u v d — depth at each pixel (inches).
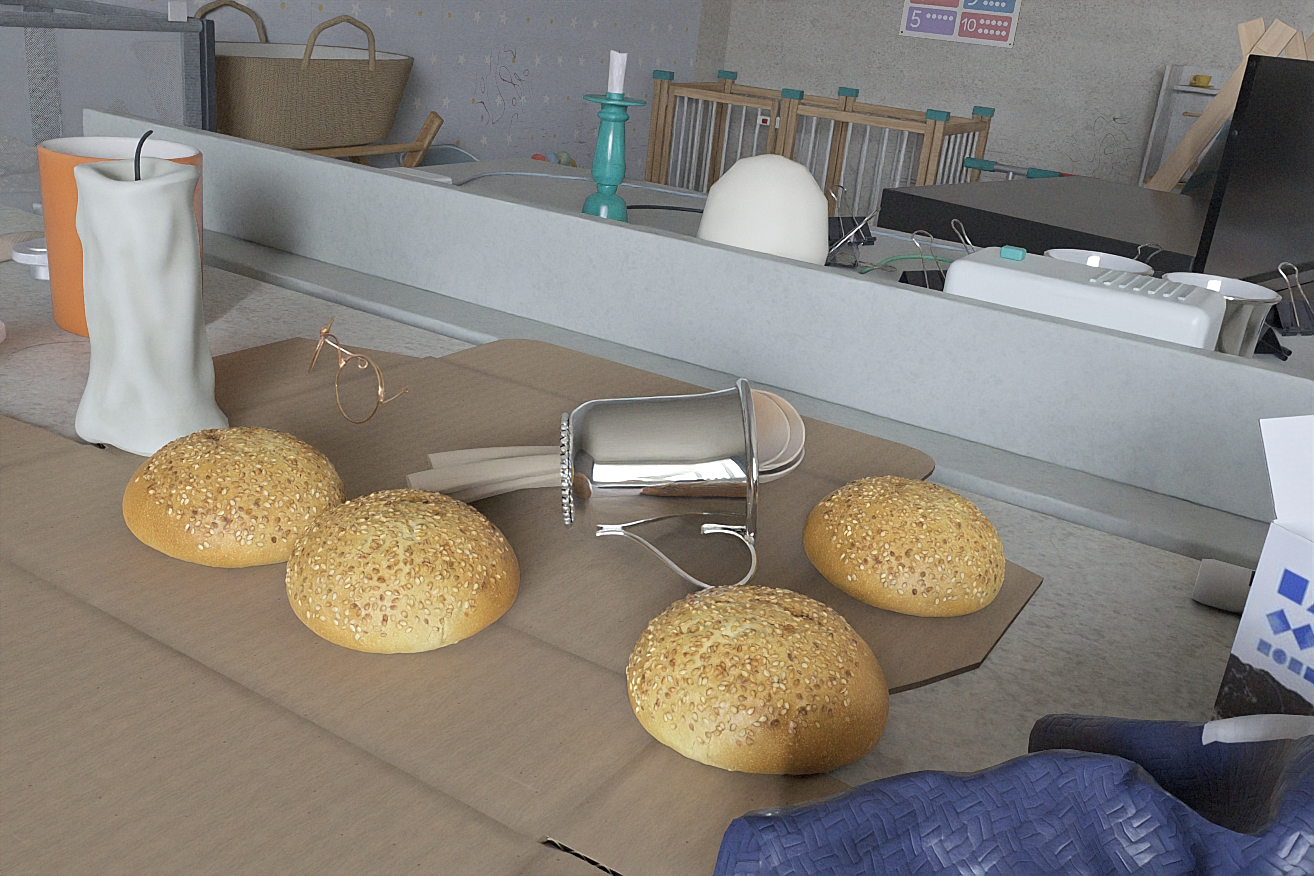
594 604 16.13
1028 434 23.64
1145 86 171.18
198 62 91.93
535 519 18.47
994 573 16.61
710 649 12.82
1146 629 17.34
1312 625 12.91
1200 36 165.99
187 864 10.83
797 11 195.80
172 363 19.08
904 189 72.50
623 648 15.14
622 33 176.92
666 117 186.58
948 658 15.73
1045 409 23.34
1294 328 36.31
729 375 26.94
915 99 189.07
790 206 26.76
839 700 12.72
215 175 34.40
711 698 12.55
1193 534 20.91
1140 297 22.79
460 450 18.97
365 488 18.91
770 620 13.25
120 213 17.93
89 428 19.14
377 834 11.46
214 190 34.58
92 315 18.75
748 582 16.76
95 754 12.15
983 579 16.40
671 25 187.61
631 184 50.85
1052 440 23.41
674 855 11.60
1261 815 8.86
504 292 29.80
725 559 17.83
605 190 36.99
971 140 177.27
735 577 17.31
